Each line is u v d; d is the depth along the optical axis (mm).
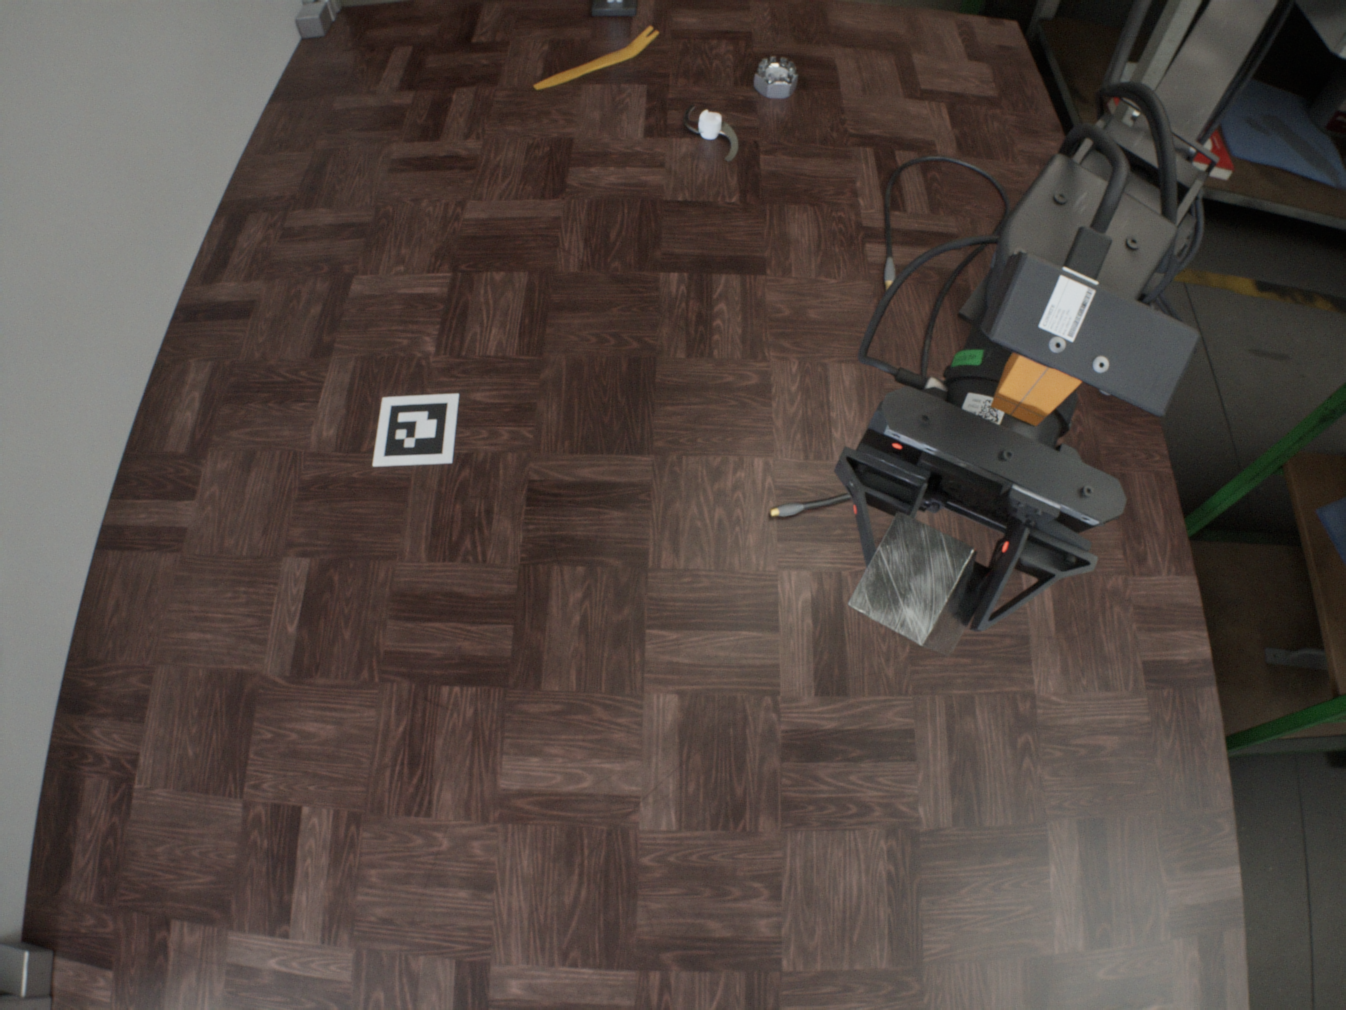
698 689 646
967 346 377
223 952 548
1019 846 596
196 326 788
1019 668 655
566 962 559
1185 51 357
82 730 614
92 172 627
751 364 771
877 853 595
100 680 633
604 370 765
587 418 744
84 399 658
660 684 647
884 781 618
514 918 571
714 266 820
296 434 734
